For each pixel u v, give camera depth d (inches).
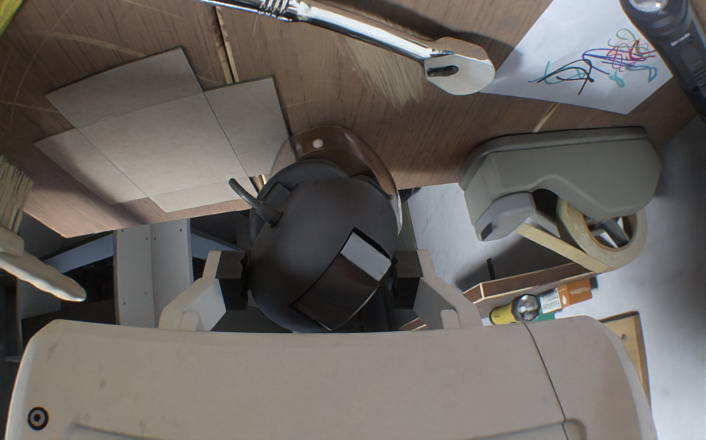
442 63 7.96
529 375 4.31
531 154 13.26
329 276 5.44
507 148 13.26
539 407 3.98
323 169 8.34
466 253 49.11
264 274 5.79
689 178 15.09
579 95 11.30
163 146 10.68
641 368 18.88
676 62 6.94
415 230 71.48
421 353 4.59
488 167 13.53
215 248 67.55
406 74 9.72
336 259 5.43
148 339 4.54
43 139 8.83
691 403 14.64
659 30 5.86
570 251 13.99
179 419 3.79
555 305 24.87
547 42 8.80
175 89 8.59
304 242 5.50
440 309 5.84
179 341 4.57
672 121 13.50
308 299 5.54
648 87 10.90
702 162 13.97
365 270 5.58
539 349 4.59
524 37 8.61
